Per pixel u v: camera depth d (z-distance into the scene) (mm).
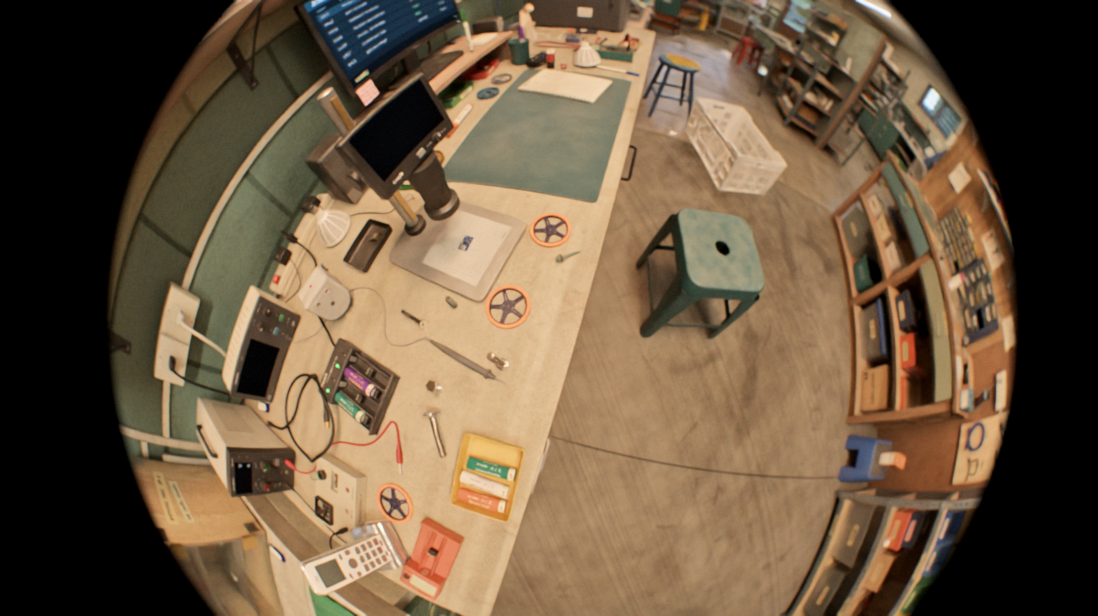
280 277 395
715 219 798
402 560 261
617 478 980
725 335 1141
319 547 267
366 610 191
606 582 829
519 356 376
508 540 299
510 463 332
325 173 365
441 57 500
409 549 287
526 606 788
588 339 1149
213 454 149
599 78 583
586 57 585
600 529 914
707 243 770
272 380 342
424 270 405
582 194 454
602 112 536
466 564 285
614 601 791
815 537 774
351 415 328
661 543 880
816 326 1139
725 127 1495
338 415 348
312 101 321
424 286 411
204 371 224
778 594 680
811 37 1061
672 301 840
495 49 627
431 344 383
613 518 928
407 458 333
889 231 857
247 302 287
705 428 1025
